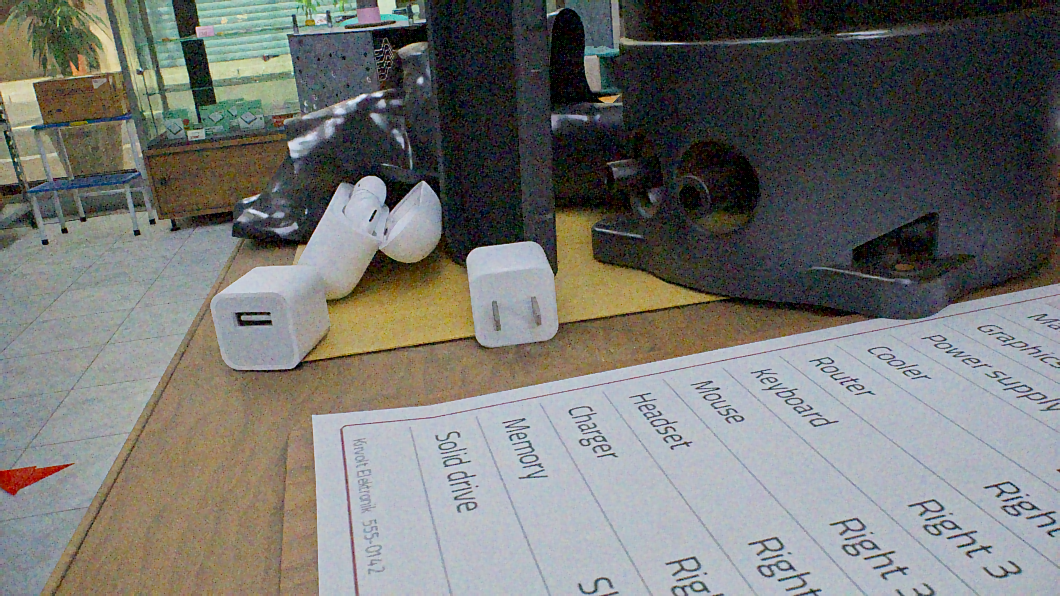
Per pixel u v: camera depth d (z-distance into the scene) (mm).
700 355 263
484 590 172
